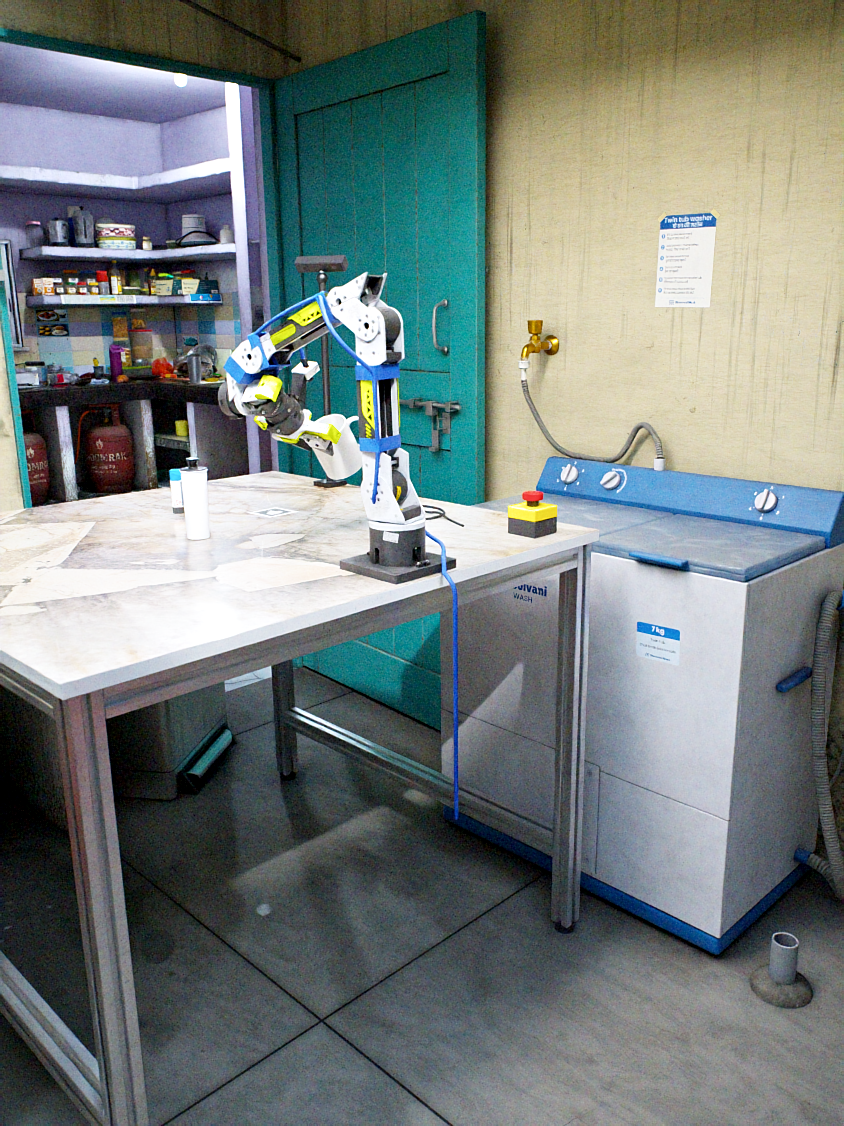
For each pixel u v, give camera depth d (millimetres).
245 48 3013
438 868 2309
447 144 2559
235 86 5180
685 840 1958
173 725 2613
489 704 2294
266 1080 1678
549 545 1744
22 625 1322
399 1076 1683
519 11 2440
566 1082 1666
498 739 2290
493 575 1660
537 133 2473
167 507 2113
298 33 3042
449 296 2658
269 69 3086
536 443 2671
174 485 2029
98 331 6849
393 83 2664
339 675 3429
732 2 2054
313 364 1705
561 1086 1657
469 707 2347
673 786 1954
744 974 1930
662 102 2211
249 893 2218
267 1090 1656
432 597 1558
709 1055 1722
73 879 2282
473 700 2332
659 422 2378
